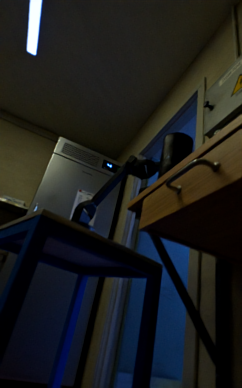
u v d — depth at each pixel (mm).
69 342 957
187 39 1742
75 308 1010
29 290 1594
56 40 1941
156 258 1841
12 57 2160
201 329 680
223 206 446
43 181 1931
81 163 2156
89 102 2447
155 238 732
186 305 696
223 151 408
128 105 2382
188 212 496
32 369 1441
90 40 1887
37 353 1481
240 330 679
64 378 1491
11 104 2696
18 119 2861
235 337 686
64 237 577
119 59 1978
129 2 1611
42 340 1518
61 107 2585
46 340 1527
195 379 748
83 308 1694
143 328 708
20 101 2627
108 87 2241
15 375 1397
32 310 1557
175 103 1876
